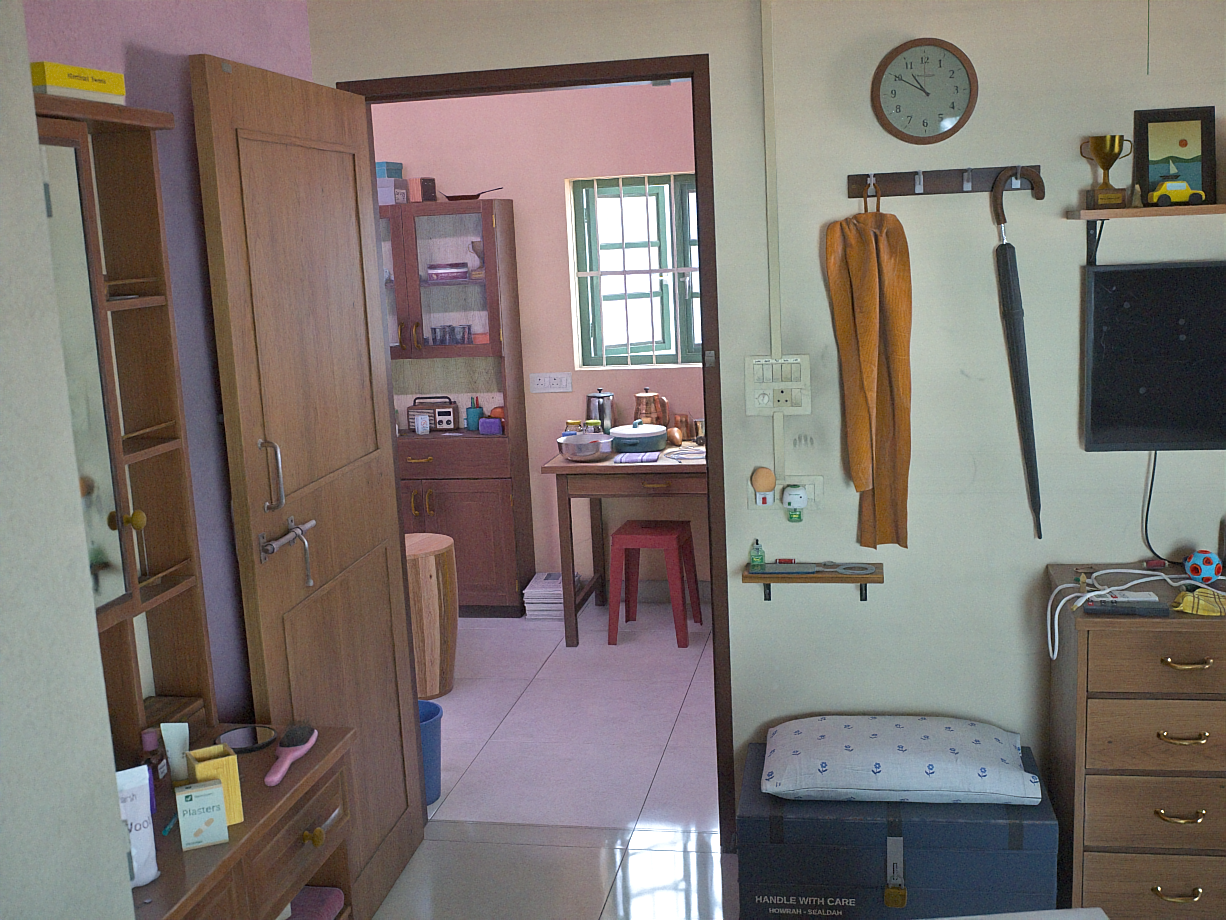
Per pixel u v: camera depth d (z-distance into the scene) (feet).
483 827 11.977
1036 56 9.616
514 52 10.340
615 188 18.897
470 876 11.061
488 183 18.331
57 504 4.243
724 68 10.058
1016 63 9.652
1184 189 9.093
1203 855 9.040
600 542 18.747
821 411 10.400
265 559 8.526
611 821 11.975
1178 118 9.452
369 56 10.567
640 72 10.187
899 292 9.900
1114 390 9.696
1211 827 8.983
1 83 3.983
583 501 18.920
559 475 16.687
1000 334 10.030
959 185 9.853
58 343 4.260
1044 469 10.152
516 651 17.035
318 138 9.618
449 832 11.907
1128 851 9.132
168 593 7.557
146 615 7.982
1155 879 9.125
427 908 10.558
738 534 10.713
